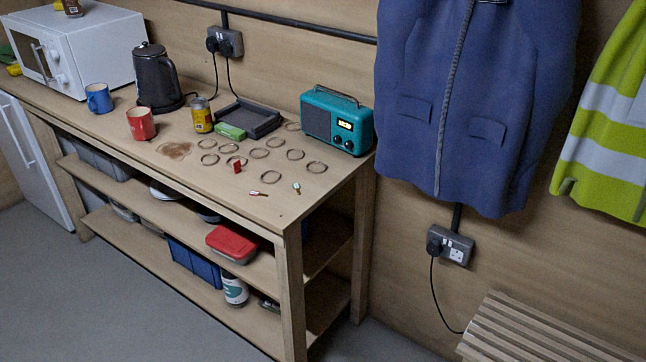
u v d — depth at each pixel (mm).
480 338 1348
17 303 2104
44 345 1920
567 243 1272
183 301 2101
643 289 1202
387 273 1804
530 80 984
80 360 1860
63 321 2018
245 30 1637
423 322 1814
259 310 1863
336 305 1879
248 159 1433
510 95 1029
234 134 1511
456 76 1073
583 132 1030
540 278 1381
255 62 1684
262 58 1652
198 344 1914
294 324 1449
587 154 1051
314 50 1489
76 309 2071
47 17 1805
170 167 1402
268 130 1556
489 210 1194
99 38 1736
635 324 1264
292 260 1294
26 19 1786
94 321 2016
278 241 1236
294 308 1409
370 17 1307
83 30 1678
